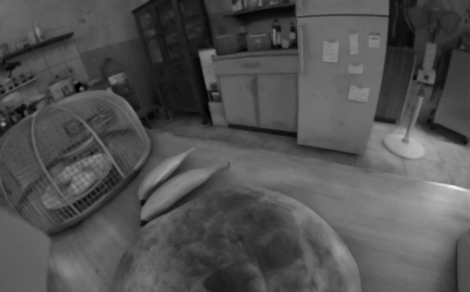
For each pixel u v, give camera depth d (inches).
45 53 53.89
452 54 37.27
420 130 55.99
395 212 6.83
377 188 8.20
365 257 5.70
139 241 6.36
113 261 7.20
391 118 62.27
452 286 3.38
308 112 50.65
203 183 10.56
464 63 34.49
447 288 3.44
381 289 4.56
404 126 60.23
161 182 10.95
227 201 7.46
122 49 84.47
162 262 6.07
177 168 12.67
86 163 14.52
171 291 5.17
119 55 84.02
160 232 6.87
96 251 7.69
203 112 82.24
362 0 28.26
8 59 40.87
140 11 65.64
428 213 6.15
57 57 58.75
